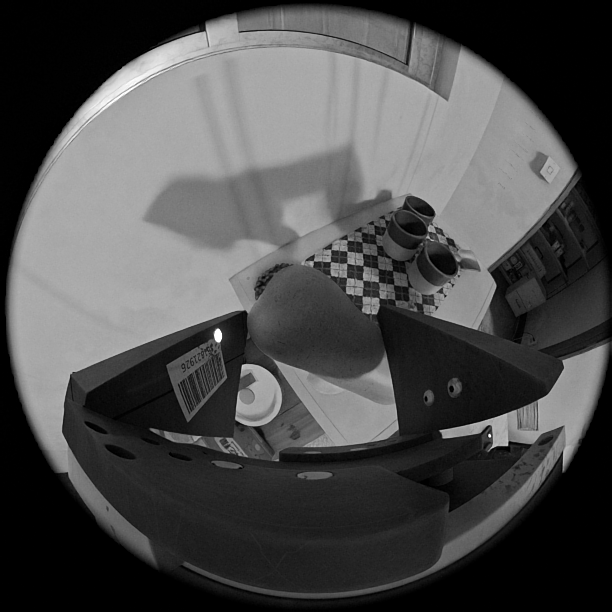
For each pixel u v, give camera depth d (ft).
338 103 0.442
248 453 1.211
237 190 0.665
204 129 0.329
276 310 0.257
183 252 0.735
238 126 0.394
